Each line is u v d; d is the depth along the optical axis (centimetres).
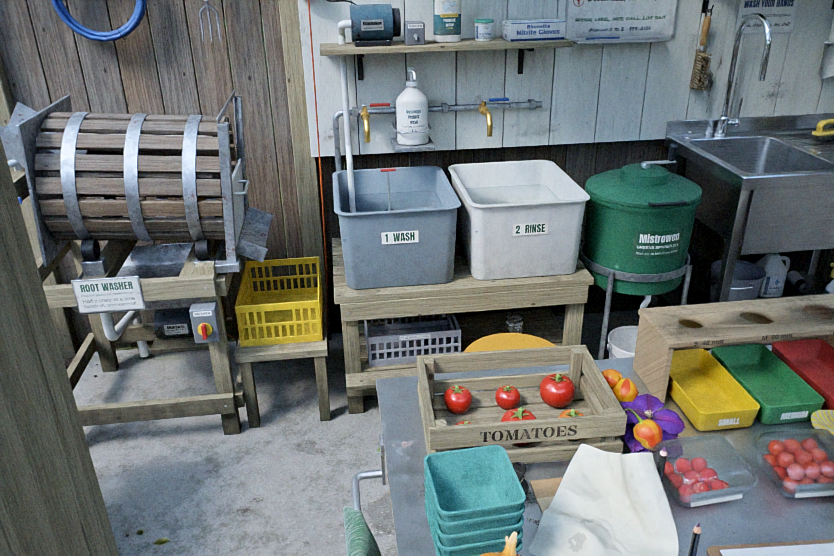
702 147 291.2
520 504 86.1
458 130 285.2
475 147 289.2
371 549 108.5
